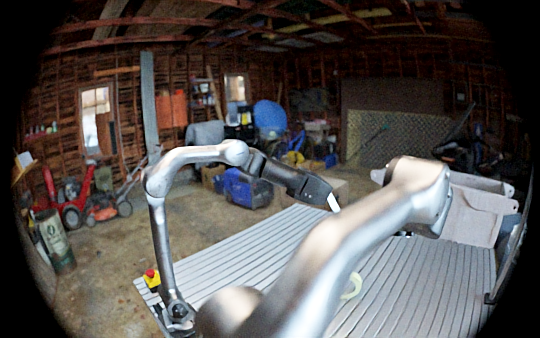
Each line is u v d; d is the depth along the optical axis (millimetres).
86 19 2589
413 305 618
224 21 2802
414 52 3839
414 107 4112
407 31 3435
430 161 212
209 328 127
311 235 143
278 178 686
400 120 4376
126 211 3214
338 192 3023
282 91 6615
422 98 3944
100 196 2989
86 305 1347
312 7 2706
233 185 3465
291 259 134
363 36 4465
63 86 2702
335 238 138
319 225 150
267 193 3476
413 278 752
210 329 126
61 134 2782
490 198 1051
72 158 3103
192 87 4707
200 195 4071
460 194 1255
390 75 4486
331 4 2376
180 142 4737
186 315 599
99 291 1577
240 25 3279
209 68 4834
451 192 249
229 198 3630
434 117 3813
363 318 626
